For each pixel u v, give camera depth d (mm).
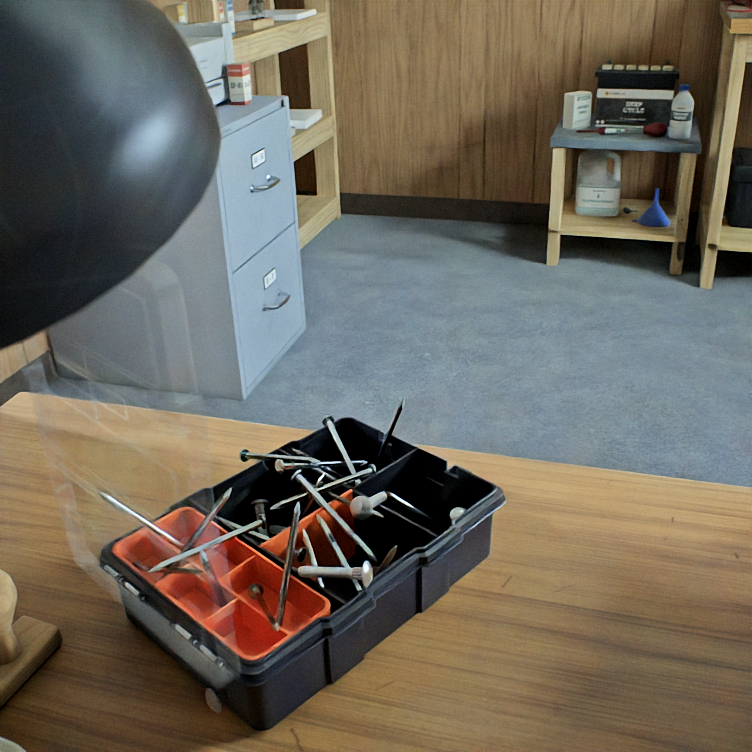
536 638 517
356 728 463
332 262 3216
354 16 3346
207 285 2165
